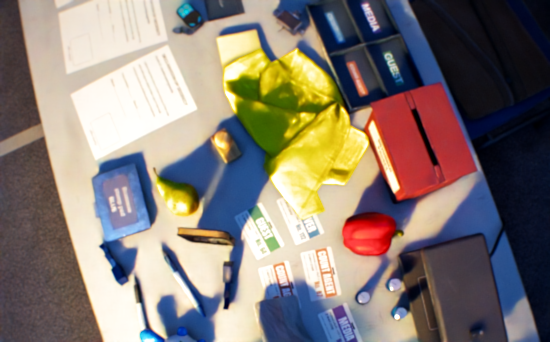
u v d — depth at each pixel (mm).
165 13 1065
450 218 1031
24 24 1067
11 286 1741
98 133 1045
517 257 1746
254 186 1037
